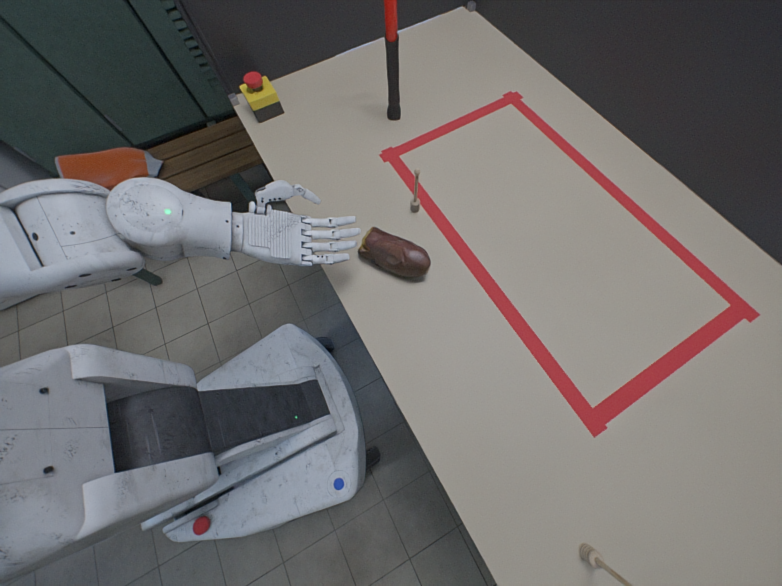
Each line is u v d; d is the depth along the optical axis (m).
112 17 0.867
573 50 0.686
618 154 0.659
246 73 0.733
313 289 1.394
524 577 0.400
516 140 0.681
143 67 0.988
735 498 0.426
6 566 0.244
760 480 0.433
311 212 0.622
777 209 0.522
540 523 0.421
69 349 0.324
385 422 1.180
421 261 0.514
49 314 1.381
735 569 0.397
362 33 0.794
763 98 0.475
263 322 1.342
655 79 0.582
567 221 0.599
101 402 0.335
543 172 0.646
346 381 0.983
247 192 1.231
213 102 1.168
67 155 1.027
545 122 0.698
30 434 0.253
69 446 0.280
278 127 0.714
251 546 1.046
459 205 0.620
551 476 0.441
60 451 0.271
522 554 0.409
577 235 0.587
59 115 0.986
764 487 0.430
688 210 0.602
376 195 0.634
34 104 0.937
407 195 0.632
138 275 1.315
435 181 0.644
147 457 0.380
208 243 0.360
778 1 0.420
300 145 0.691
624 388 0.482
